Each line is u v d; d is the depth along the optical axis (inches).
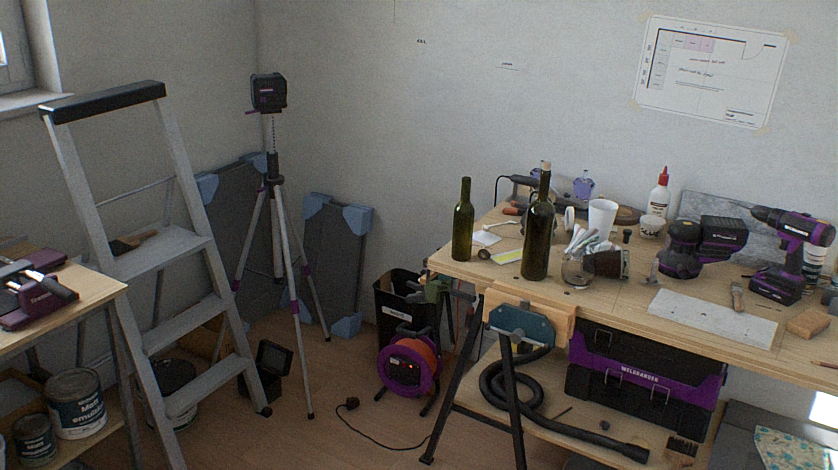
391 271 120.32
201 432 103.61
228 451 100.37
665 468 84.21
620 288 78.06
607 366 91.16
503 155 105.72
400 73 109.72
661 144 93.26
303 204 125.03
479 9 99.42
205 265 124.91
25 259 82.42
